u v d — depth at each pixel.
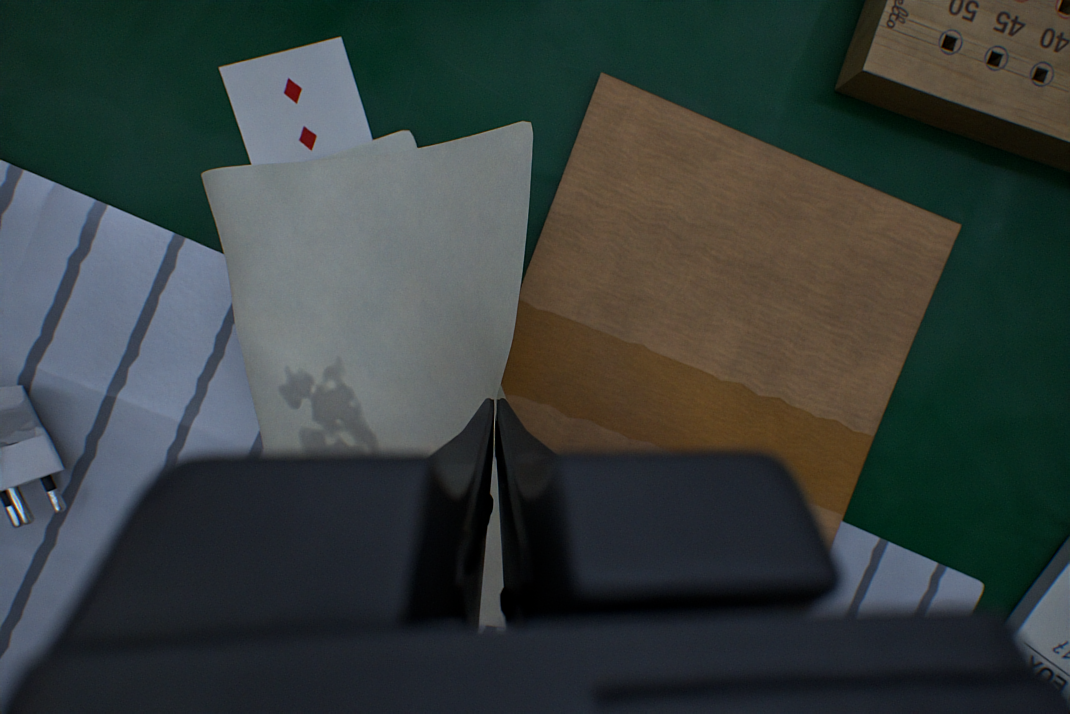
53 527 0.228
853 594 0.255
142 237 0.224
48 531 0.228
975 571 0.260
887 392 0.247
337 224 0.180
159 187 0.224
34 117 0.220
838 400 0.246
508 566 0.089
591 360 0.237
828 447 0.246
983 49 0.224
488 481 0.117
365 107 0.228
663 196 0.235
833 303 0.243
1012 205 0.250
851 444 0.247
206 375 0.229
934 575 0.257
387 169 0.172
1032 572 0.261
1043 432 0.258
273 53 0.224
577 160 0.231
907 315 0.245
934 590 0.258
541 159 0.234
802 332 0.243
